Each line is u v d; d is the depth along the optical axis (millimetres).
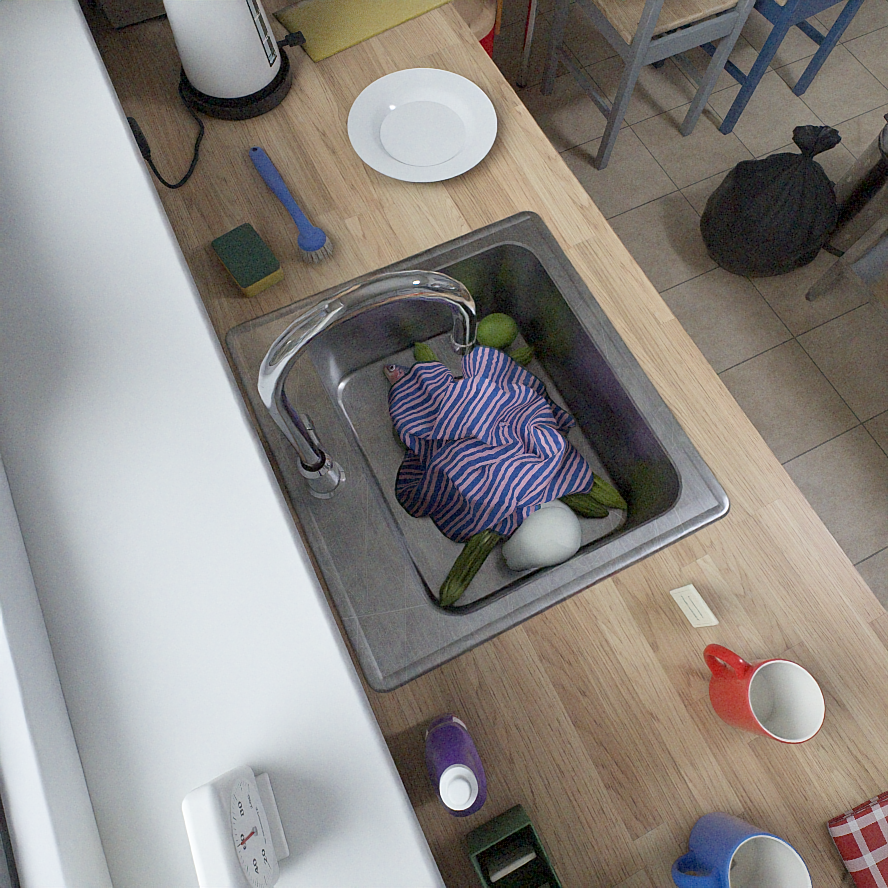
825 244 1981
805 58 2299
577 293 862
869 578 1632
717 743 667
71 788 434
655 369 824
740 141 2155
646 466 840
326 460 688
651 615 713
